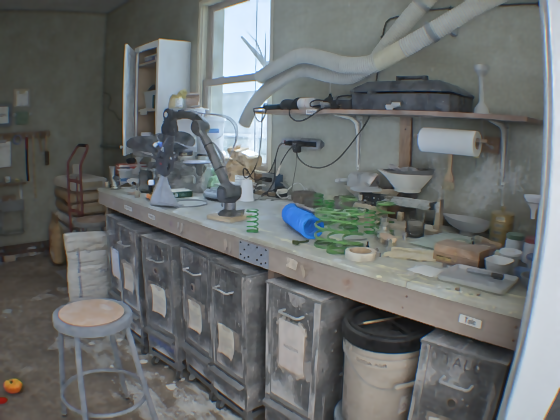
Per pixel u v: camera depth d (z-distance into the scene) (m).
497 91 1.748
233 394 1.950
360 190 2.026
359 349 1.380
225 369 1.988
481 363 1.084
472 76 1.830
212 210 2.311
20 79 4.271
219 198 2.058
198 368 2.211
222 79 3.255
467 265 1.365
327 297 1.559
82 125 4.869
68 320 1.654
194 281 2.153
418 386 1.234
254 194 2.857
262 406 2.129
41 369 2.271
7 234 4.244
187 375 2.327
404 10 1.886
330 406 1.667
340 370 1.668
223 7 3.249
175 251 2.225
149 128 3.824
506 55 1.686
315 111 2.219
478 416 1.087
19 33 4.154
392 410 1.372
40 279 3.765
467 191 1.920
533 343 0.798
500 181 1.789
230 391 1.967
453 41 1.873
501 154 1.770
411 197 2.008
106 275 3.265
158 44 3.302
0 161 4.207
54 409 1.911
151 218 2.437
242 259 1.847
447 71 1.922
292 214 1.886
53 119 4.618
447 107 1.683
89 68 4.808
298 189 2.737
